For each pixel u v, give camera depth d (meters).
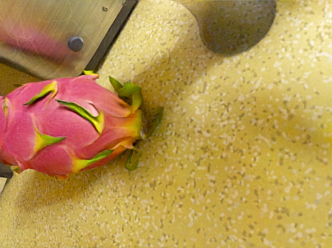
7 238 0.301
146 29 0.240
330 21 0.146
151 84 0.219
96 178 0.231
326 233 0.124
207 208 0.165
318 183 0.132
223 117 0.174
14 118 0.171
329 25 0.146
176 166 0.186
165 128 0.200
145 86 0.223
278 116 0.153
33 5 0.198
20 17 0.197
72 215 0.239
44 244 0.254
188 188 0.176
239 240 0.149
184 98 0.196
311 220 0.129
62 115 0.171
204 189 0.170
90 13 0.228
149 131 0.205
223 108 0.175
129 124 0.188
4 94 0.405
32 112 0.169
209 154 0.173
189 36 0.208
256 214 0.147
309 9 0.156
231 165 0.163
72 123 0.171
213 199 0.164
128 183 0.208
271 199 0.144
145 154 0.205
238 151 0.162
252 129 0.160
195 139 0.182
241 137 0.163
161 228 0.181
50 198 0.265
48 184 0.273
